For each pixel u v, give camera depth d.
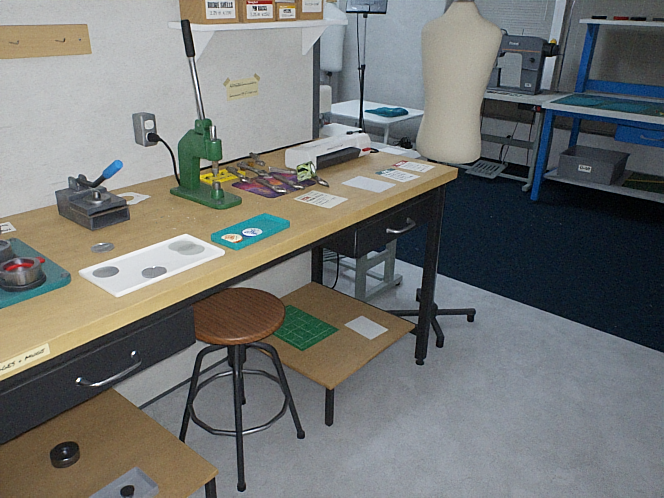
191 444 2.077
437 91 2.347
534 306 3.046
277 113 2.349
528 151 5.225
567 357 2.628
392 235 2.022
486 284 3.261
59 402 1.176
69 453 1.720
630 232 4.024
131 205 1.740
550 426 2.209
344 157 2.180
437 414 2.253
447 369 2.521
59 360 1.152
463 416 2.247
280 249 1.519
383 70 5.816
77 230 1.556
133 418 1.905
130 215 1.665
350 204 1.794
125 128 1.847
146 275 1.314
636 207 4.497
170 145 1.996
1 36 1.486
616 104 4.162
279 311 1.866
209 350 1.901
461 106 2.331
